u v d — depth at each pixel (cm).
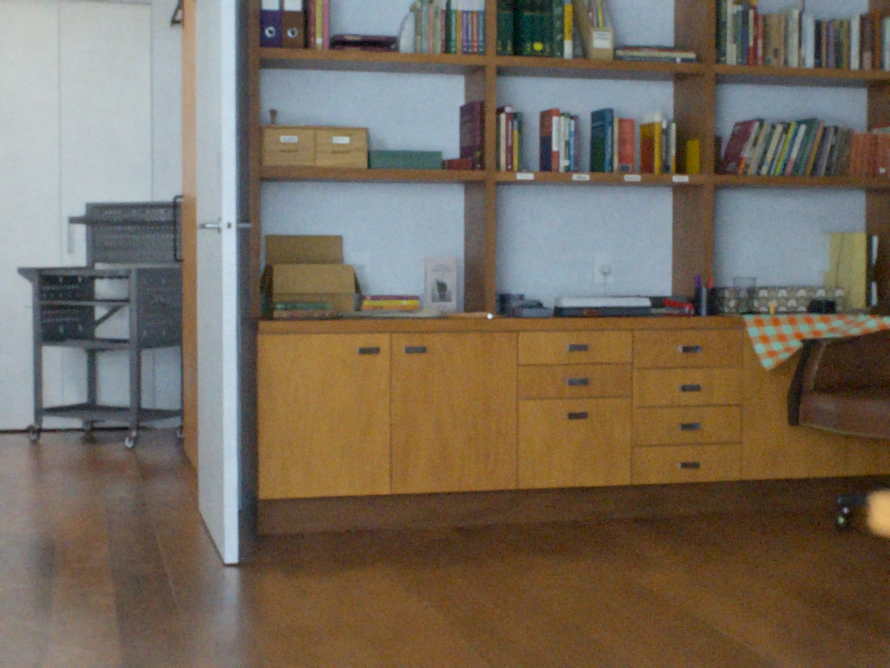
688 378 532.3
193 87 632.1
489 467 515.8
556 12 540.7
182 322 743.8
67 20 783.8
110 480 619.9
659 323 526.4
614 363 541.9
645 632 373.4
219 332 459.5
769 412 540.8
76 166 788.8
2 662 344.2
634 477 529.2
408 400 507.5
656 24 580.7
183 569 446.4
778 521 528.1
